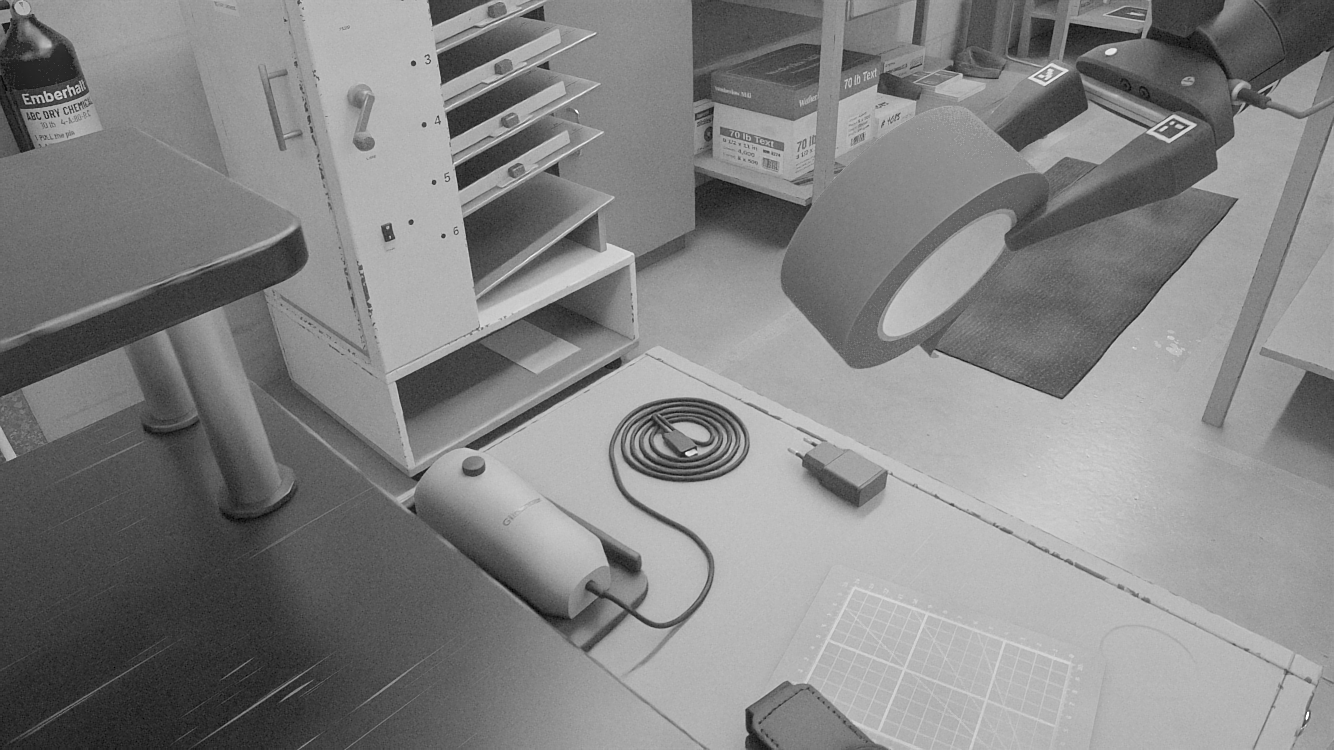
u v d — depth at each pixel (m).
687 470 0.720
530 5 1.707
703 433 0.759
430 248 1.654
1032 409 2.031
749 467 0.721
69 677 0.346
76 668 0.350
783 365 2.212
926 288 0.466
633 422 0.770
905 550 0.639
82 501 0.435
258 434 0.414
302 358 1.978
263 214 0.342
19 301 0.290
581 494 0.700
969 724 0.517
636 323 2.171
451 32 1.628
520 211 2.055
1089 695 0.529
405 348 1.696
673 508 0.684
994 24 3.939
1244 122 3.593
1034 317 2.352
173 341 0.376
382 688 0.340
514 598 0.377
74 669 0.350
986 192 0.373
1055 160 3.281
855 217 0.386
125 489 0.441
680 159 2.537
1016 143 0.474
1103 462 1.870
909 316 0.459
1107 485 1.811
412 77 1.497
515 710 0.331
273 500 0.426
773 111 2.538
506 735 0.322
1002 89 3.287
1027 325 2.320
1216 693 0.529
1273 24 0.409
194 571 0.394
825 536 0.654
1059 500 1.780
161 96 1.800
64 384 1.865
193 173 0.382
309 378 2.003
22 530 0.418
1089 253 2.646
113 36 1.695
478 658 0.351
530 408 2.098
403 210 1.581
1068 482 1.823
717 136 2.721
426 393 2.035
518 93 1.921
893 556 0.635
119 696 0.339
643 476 0.716
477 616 0.369
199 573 0.392
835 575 0.617
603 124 2.274
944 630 0.575
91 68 1.688
